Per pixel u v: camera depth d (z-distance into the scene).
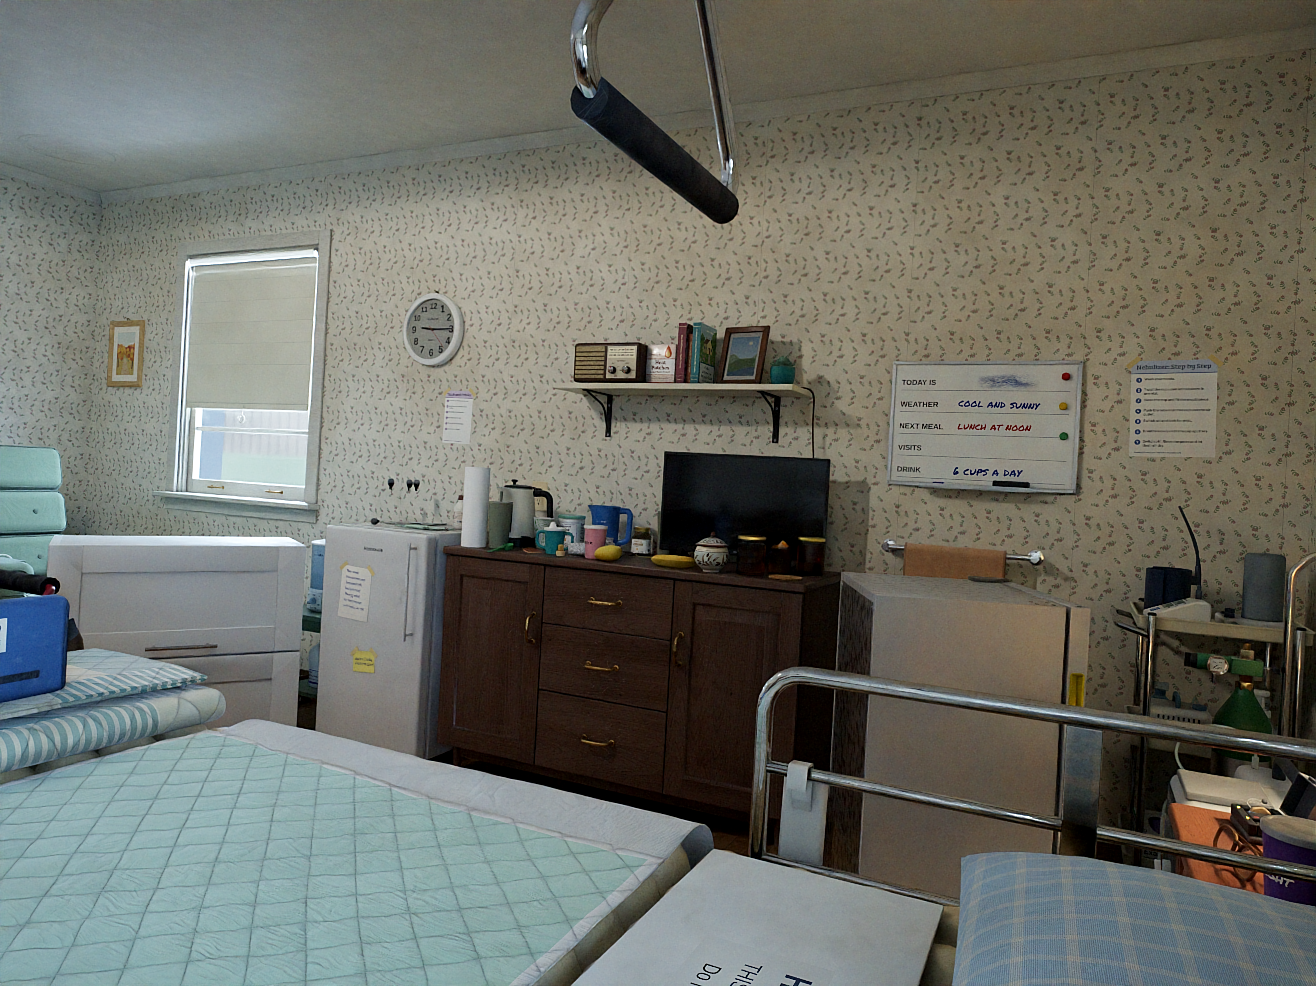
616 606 2.769
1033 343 2.694
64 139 3.812
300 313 4.018
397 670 3.087
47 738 1.153
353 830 0.991
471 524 3.058
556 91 3.054
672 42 2.665
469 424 3.592
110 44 2.886
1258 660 1.949
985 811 0.980
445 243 3.663
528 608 2.908
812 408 2.984
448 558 3.052
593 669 2.749
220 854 0.914
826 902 0.886
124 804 1.028
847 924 0.844
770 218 3.061
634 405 3.273
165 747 1.234
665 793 2.685
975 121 2.778
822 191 2.984
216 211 4.259
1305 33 2.393
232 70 3.031
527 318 3.482
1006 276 2.730
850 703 2.102
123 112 3.467
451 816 1.045
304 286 4.012
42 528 3.883
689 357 2.997
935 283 2.821
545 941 0.780
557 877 0.904
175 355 4.340
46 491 3.933
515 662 2.930
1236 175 2.478
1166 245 2.547
